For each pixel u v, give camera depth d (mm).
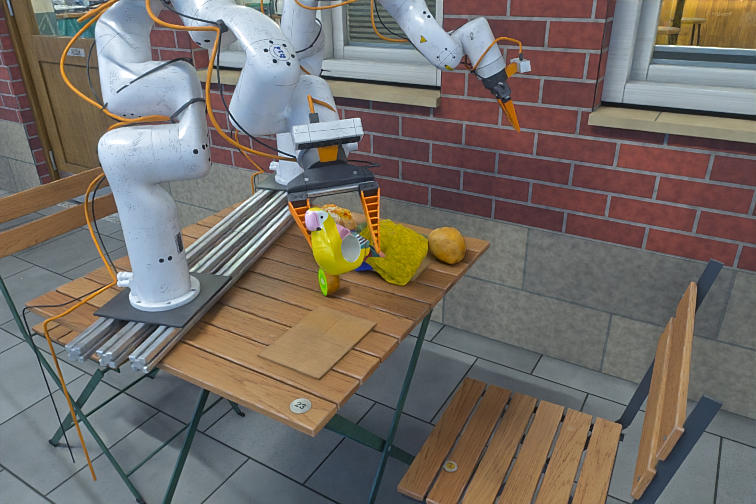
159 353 950
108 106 935
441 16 1947
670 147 1650
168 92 935
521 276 2067
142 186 945
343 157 799
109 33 927
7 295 1489
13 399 1977
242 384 896
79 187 1634
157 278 1010
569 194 1859
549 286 2024
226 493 1608
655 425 822
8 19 3212
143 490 1622
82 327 1047
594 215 1843
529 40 1738
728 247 1673
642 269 1828
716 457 1694
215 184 2741
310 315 1061
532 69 1766
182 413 1900
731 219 1640
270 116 812
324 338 995
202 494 1606
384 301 1109
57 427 1852
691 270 1750
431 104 1951
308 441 1779
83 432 1830
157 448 1664
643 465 781
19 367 2137
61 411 1919
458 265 1236
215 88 2499
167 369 945
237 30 762
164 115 965
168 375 2080
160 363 950
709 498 1566
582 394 1951
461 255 1223
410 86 2188
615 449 1124
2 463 1720
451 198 2095
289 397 867
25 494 1617
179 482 1645
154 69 929
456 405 1244
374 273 1210
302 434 1806
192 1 832
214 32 832
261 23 777
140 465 1612
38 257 2957
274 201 1521
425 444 1144
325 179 782
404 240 1205
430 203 2151
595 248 1882
